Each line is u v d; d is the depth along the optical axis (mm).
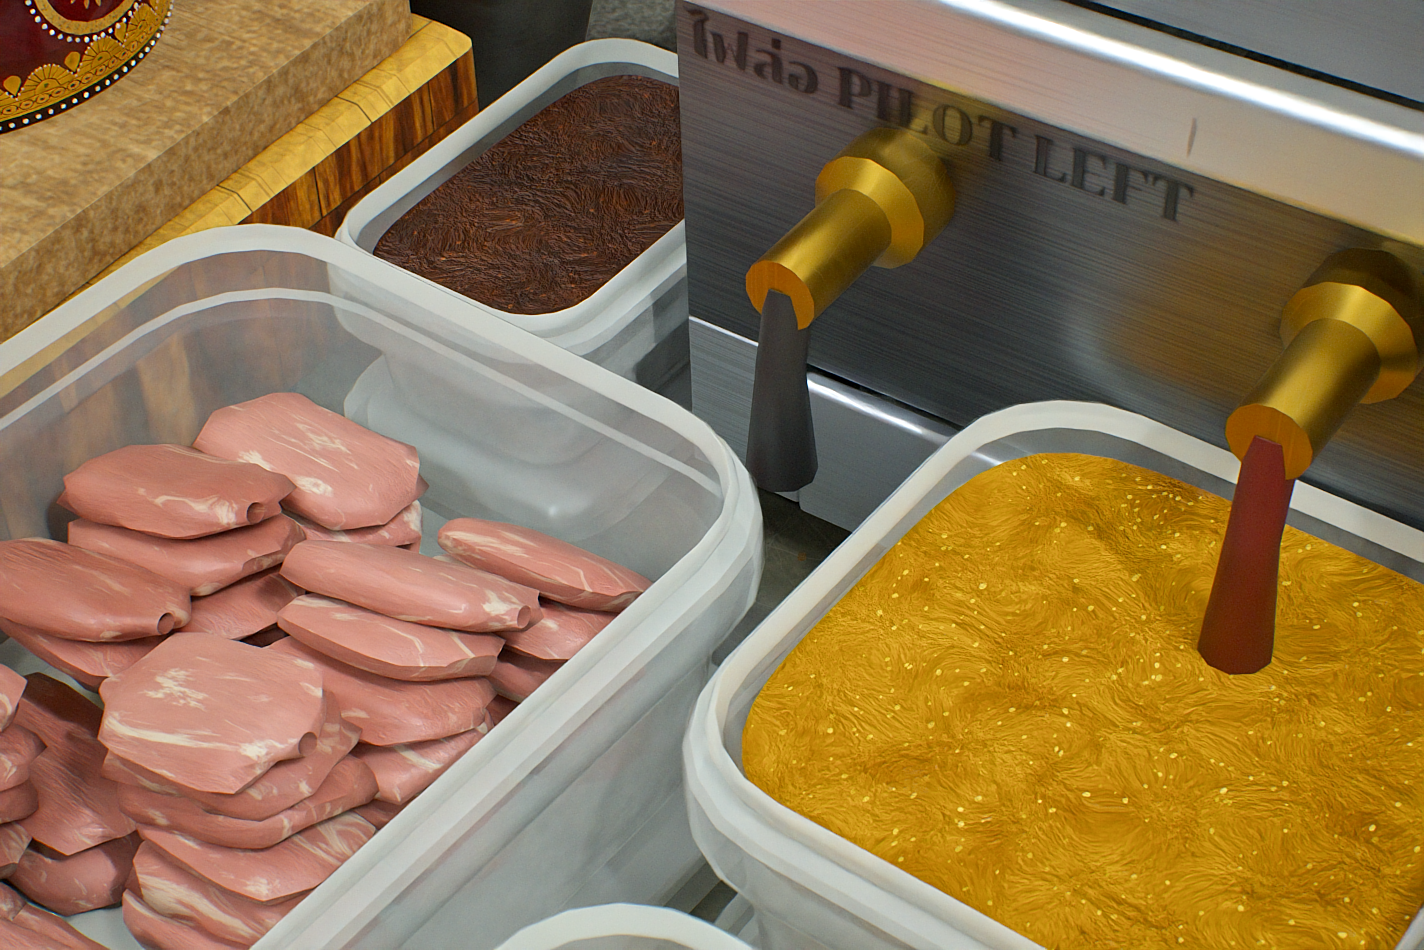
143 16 607
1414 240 432
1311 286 450
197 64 614
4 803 490
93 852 511
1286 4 454
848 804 441
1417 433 471
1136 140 454
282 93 616
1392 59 440
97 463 536
